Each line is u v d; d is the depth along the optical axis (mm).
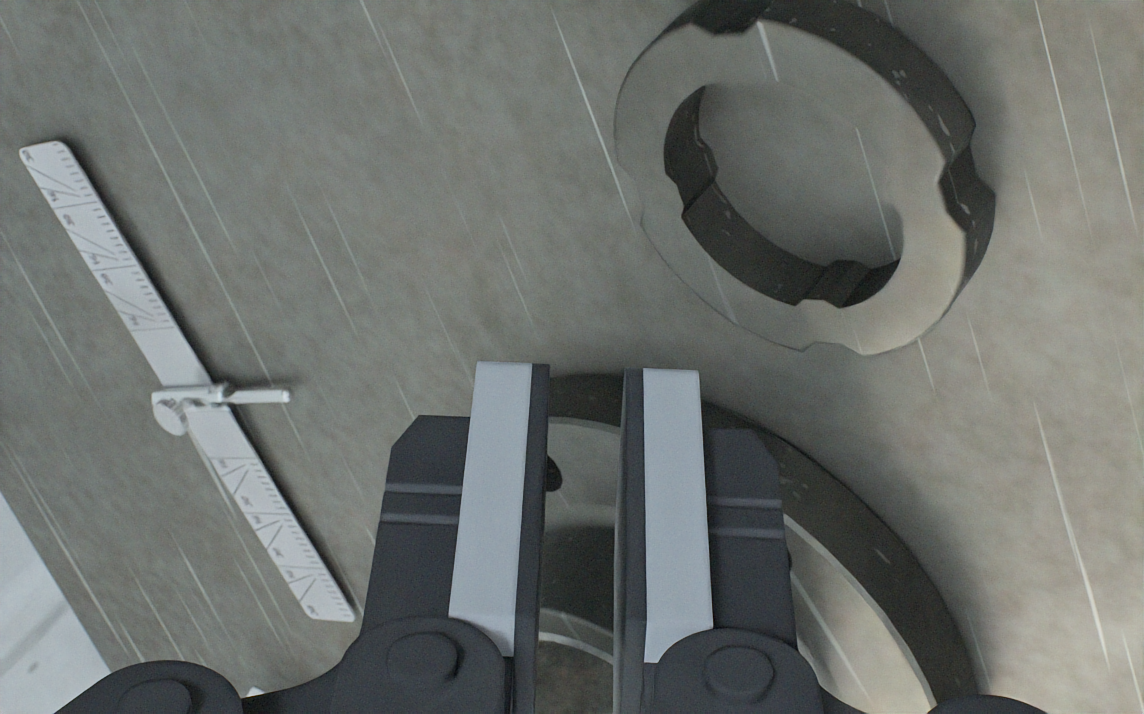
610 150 355
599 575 386
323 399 461
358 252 418
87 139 451
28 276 506
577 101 352
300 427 474
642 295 374
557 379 402
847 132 321
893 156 302
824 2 303
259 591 539
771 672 139
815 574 369
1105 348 317
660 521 157
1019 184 307
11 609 659
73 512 576
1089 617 358
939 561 372
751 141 334
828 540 365
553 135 361
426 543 160
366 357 440
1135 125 289
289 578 517
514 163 372
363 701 138
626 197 360
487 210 385
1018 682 380
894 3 300
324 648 538
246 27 393
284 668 559
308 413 468
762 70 307
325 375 454
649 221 342
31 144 466
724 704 138
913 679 372
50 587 670
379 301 424
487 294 401
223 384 476
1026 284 319
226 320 464
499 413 169
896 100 295
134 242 466
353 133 394
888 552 371
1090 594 354
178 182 440
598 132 354
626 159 336
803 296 336
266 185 422
